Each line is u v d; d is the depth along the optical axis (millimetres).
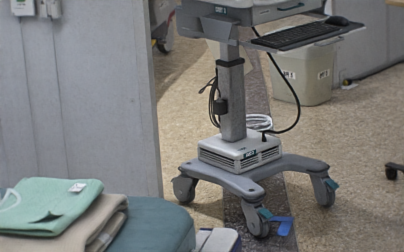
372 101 5739
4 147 3529
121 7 3225
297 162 4401
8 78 3427
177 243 2579
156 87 6254
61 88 3386
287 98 5814
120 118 3366
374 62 6257
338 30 3968
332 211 4373
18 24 3345
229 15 3939
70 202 2552
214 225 4321
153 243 2532
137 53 3264
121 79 3315
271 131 4357
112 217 2616
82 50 3316
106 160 3437
